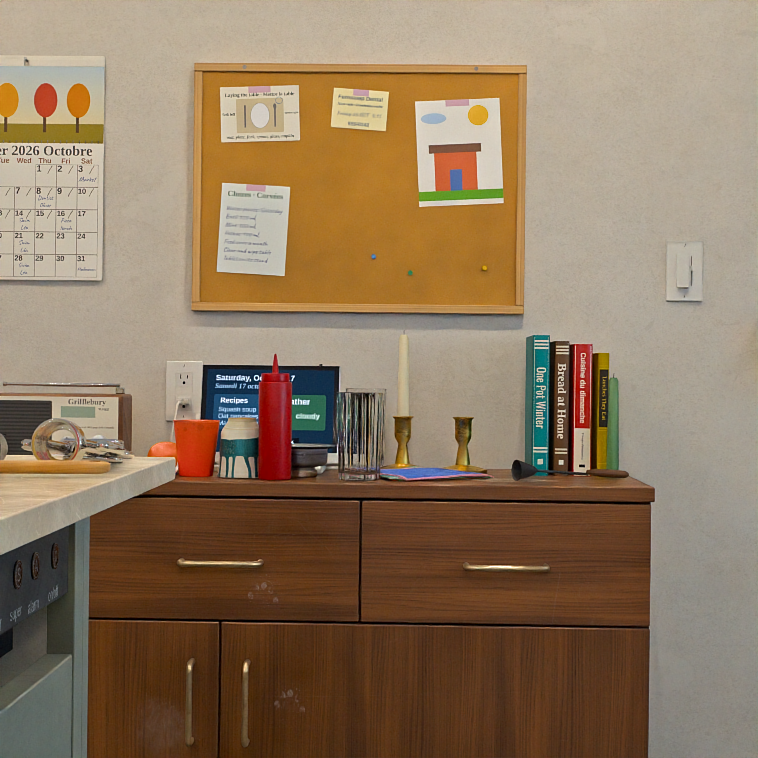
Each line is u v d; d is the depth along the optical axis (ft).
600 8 9.380
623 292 9.379
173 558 8.000
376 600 7.974
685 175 9.369
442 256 9.363
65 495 3.035
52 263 9.441
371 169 9.373
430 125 9.360
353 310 9.360
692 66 9.367
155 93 9.447
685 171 9.369
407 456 8.995
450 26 9.402
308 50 9.424
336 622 8.027
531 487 7.954
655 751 9.379
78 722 3.349
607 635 7.945
